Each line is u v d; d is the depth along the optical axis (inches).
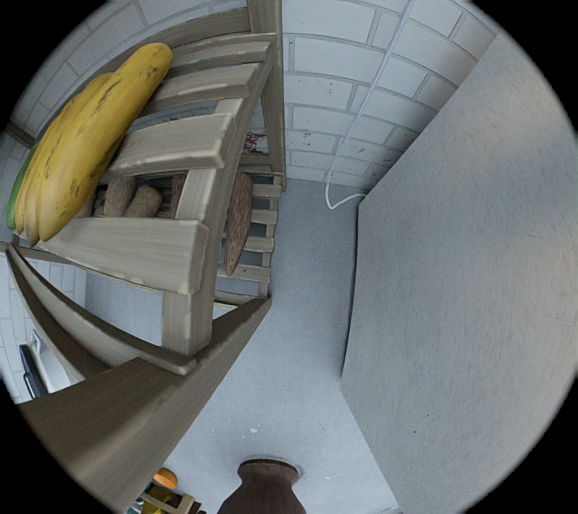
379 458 6.07
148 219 3.00
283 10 3.61
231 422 18.29
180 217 3.61
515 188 2.67
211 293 4.46
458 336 5.06
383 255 13.53
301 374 19.55
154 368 2.46
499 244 3.66
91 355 2.52
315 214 22.25
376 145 14.21
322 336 20.24
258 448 17.52
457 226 6.01
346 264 21.41
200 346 3.81
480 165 4.20
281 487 11.59
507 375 2.03
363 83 8.18
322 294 20.93
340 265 21.39
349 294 20.92
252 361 19.78
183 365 2.72
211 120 3.32
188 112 11.56
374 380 10.94
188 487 13.97
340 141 14.79
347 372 16.48
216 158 3.33
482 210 4.47
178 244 2.92
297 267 21.36
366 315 15.13
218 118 3.33
